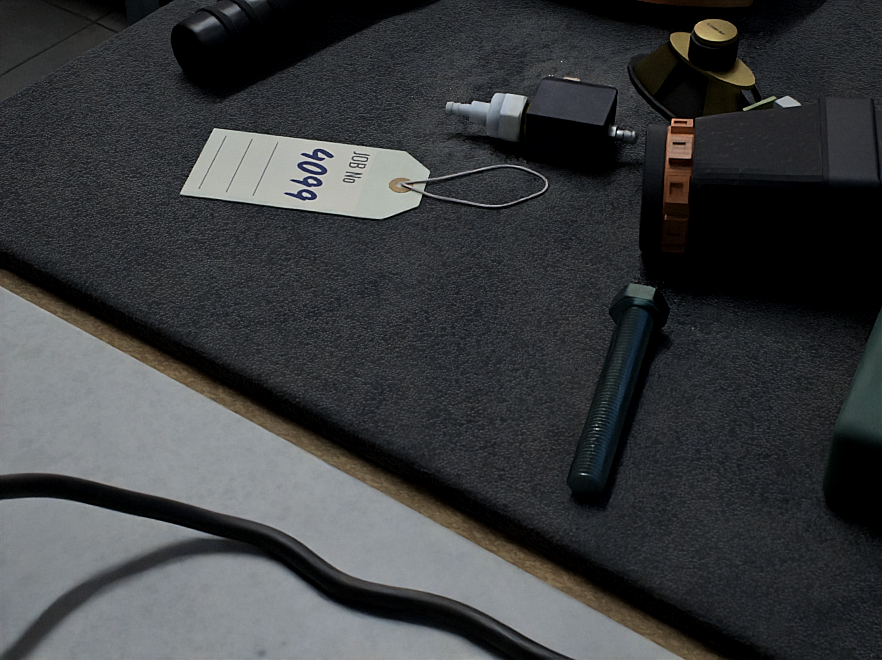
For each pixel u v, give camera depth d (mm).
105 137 663
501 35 723
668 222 577
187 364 580
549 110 640
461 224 622
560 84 654
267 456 502
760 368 563
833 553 501
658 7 741
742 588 491
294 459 501
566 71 702
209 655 446
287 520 482
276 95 687
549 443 535
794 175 562
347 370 561
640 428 541
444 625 454
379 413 545
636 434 538
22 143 659
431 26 728
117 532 479
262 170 645
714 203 572
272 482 494
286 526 481
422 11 738
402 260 606
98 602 460
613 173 647
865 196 557
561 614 457
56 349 538
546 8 740
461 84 694
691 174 575
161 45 715
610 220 624
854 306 587
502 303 588
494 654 447
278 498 489
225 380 571
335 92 689
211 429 510
